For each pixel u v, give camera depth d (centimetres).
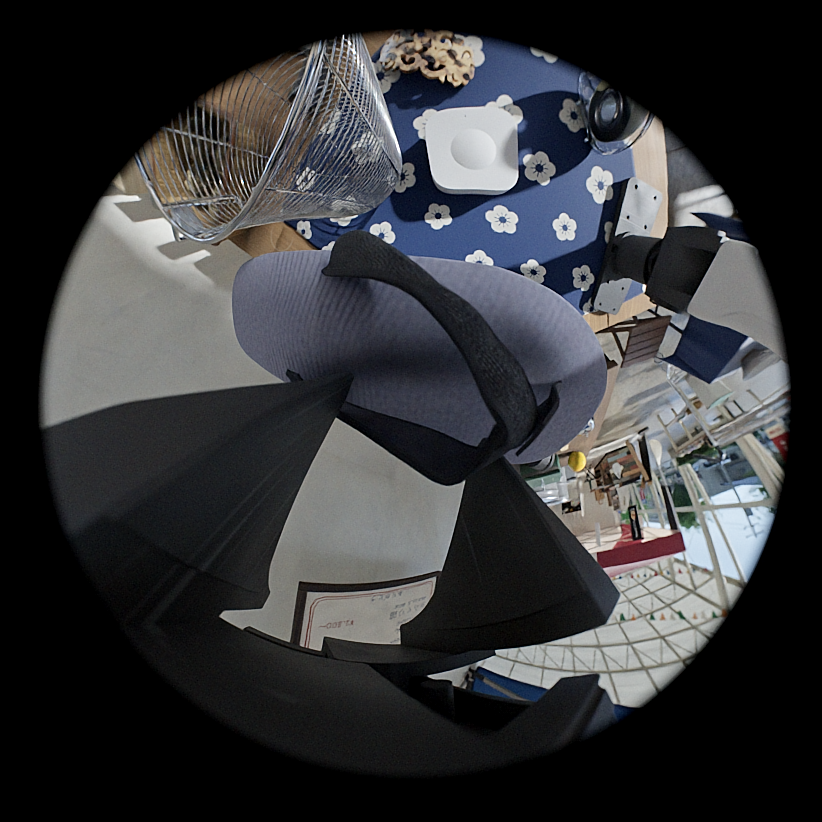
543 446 8.7
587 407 6.6
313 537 22.5
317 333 7.3
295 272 5.4
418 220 12.8
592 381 5.7
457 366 7.2
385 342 7.1
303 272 5.4
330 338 7.3
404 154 5.3
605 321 15.2
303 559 18.7
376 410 9.3
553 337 5.4
